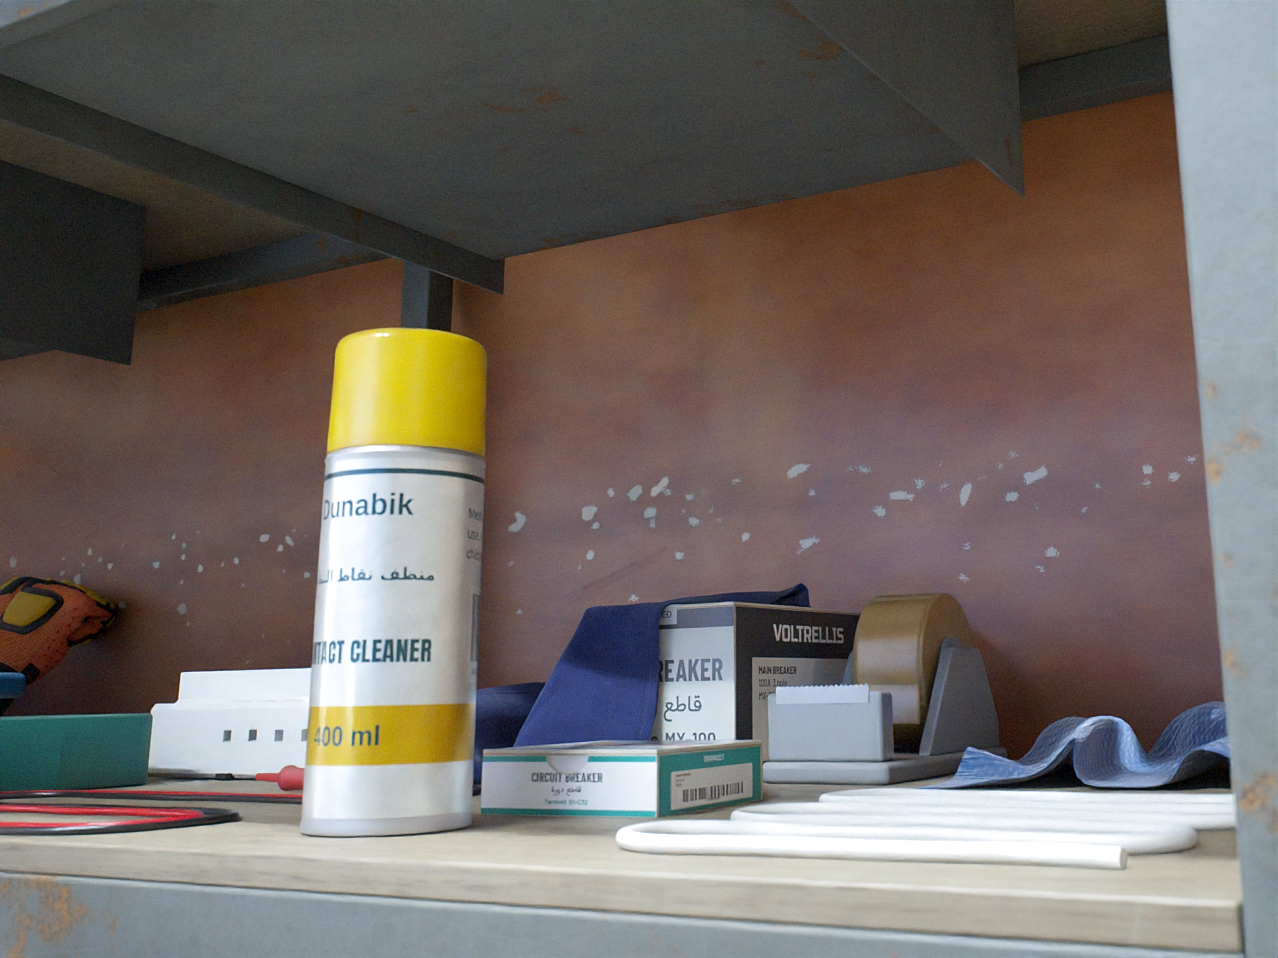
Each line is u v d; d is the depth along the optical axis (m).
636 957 0.401
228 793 0.748
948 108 0.806
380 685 0.538
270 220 1.395
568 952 0.412
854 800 0.601
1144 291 1.067
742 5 0.686
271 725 0.926
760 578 1.175
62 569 1.617
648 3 0.683
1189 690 0.991
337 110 0.799
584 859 0.442
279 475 1.477
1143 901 0.341
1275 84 0.361
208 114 0.801
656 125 0.829
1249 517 0.342
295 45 0.719
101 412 1.642
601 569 1.255
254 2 0.674
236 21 0.692
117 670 1.536
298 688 0.951
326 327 1.489
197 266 1.509
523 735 0.841
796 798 0.677
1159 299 1.060
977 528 1.092
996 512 1.087
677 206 0.967
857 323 1.181
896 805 0.553
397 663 0.542
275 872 0.476
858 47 0.704
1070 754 0.762
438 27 0.703
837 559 1.145
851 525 1.145
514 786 0.615
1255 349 0.349
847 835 0.470
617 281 1.313
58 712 1.569
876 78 0.771
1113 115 1.108
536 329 1.349
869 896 0.374
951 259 1.151
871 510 1.139
